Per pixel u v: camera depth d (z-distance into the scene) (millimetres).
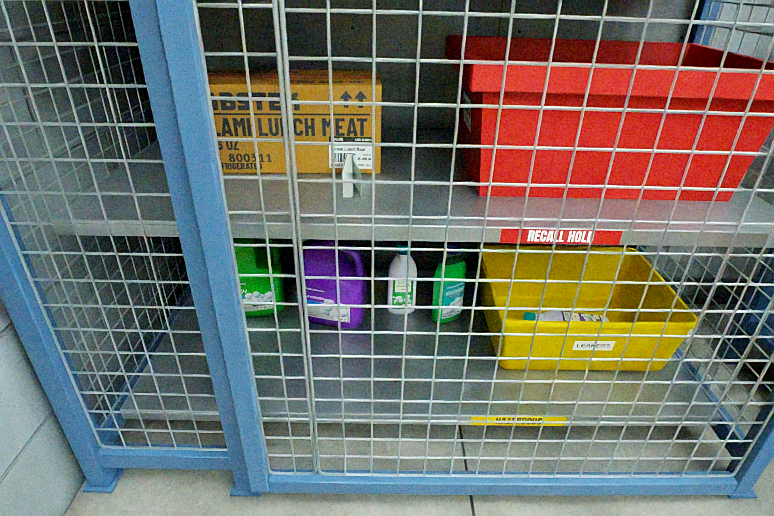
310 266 1160
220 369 802
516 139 825
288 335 1211
